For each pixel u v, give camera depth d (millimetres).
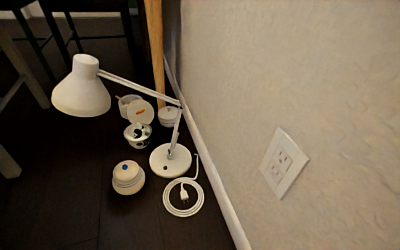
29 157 760
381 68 168
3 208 611
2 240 547
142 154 800
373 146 183
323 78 221
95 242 551
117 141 847
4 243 542
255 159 397
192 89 790
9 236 555
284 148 298
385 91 168
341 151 214
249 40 349
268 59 308
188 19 686
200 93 692
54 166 734
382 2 161
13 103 1011
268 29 296
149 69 1387
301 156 266
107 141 844
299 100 260
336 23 198
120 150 809
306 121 254
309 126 251
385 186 180
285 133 295
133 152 805
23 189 660
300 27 240
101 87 487
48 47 1594
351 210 215
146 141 791
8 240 547
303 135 263
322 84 223
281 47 276
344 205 222
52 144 815
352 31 185
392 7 156
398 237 178
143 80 1263
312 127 247
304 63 243
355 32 183
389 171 175
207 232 585
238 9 367
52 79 1167
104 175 715
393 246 183
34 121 916
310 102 243
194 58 694
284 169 304
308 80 241
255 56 340
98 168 737
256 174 403
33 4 2137
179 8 780
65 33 1877
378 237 194
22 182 679
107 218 601
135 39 1663
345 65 196
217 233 584
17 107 988
